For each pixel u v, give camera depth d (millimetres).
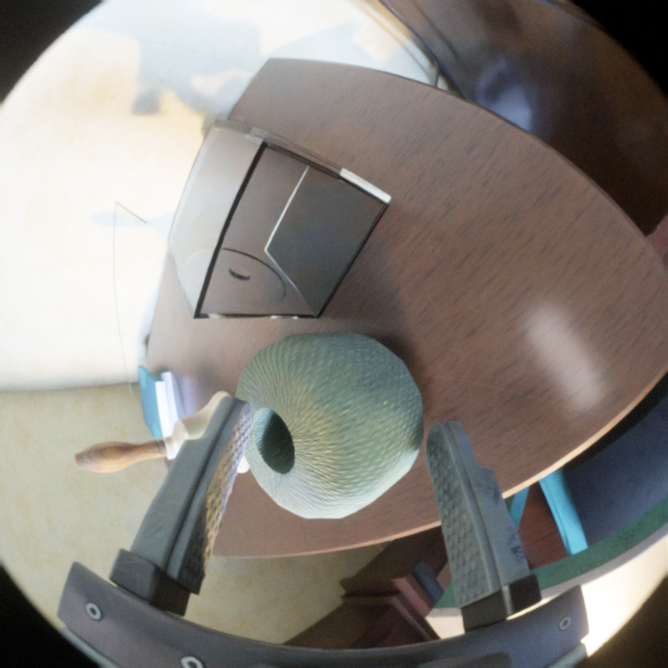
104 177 250
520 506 307
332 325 160
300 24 201
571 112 169
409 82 113
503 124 86
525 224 89
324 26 215
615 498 283
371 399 89
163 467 547
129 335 511
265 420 115
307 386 88
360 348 108
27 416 336
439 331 119
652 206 145
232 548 308
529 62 143
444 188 111
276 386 98
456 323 113
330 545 170
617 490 285
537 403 90
